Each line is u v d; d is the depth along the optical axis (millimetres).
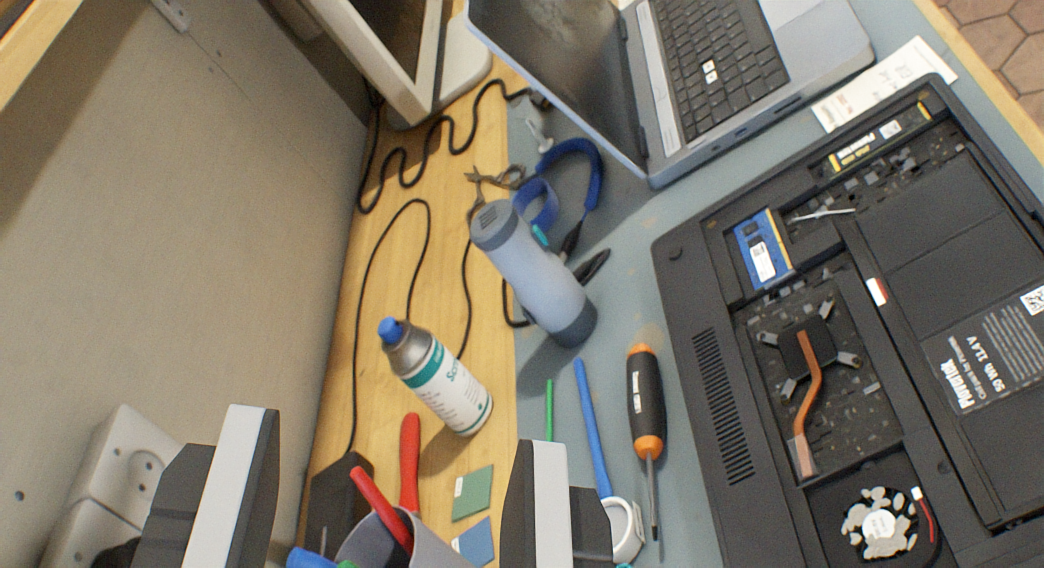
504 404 789
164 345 828
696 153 808
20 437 663
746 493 549
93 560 634
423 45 1228
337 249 1164
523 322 833
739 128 793
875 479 507
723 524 546
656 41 964
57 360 720
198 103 1039
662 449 648
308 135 1228
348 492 796
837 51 767
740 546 530
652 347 716
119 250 831
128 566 613
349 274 1123
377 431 882
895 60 743
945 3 2014
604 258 817
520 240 715
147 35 1011
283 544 849
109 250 820
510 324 845
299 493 899
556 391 754
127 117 921
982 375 505
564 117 1026
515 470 136
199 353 863
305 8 1307
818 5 824
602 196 885
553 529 122
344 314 1068
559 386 756
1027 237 542
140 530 677
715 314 655
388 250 1098
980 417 492
